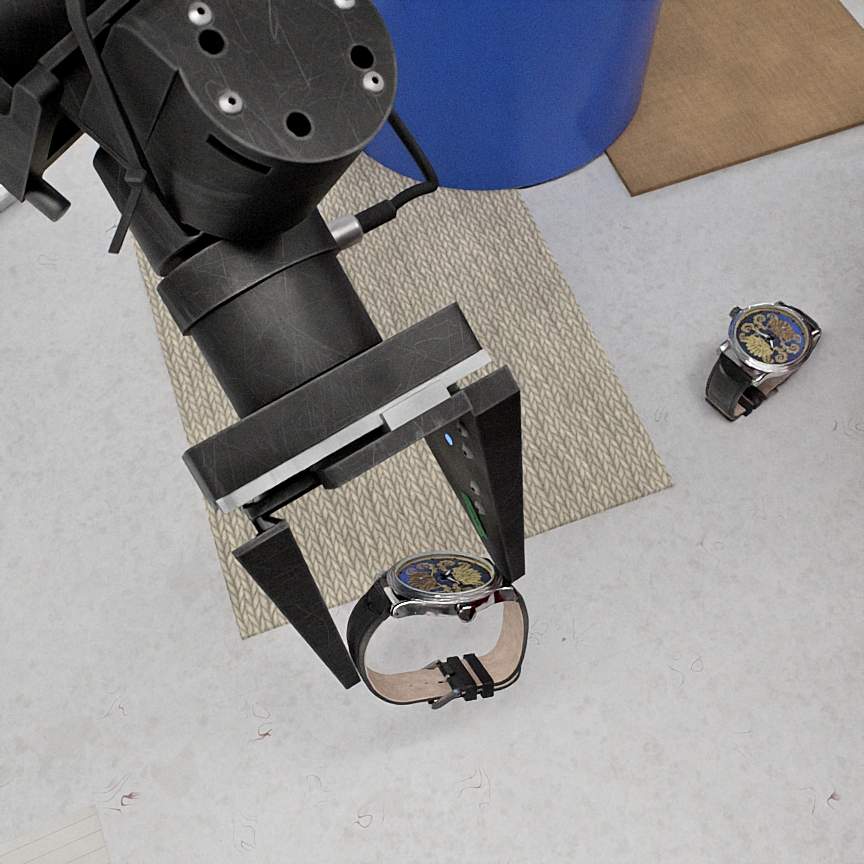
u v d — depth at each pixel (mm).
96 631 528
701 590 526
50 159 333
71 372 607
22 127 297
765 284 617
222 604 533
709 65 704
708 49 711
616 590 528
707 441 567
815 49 707
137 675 516
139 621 530
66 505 564
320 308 333
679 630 516
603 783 482
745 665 506
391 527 545
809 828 469
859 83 689
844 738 487
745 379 535
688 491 553
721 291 616
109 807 486
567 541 542
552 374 588
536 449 565
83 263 647
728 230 639
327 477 323
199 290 327
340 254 637
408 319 611
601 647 513
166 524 556
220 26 257
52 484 571
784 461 559
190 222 303
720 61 705
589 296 618
